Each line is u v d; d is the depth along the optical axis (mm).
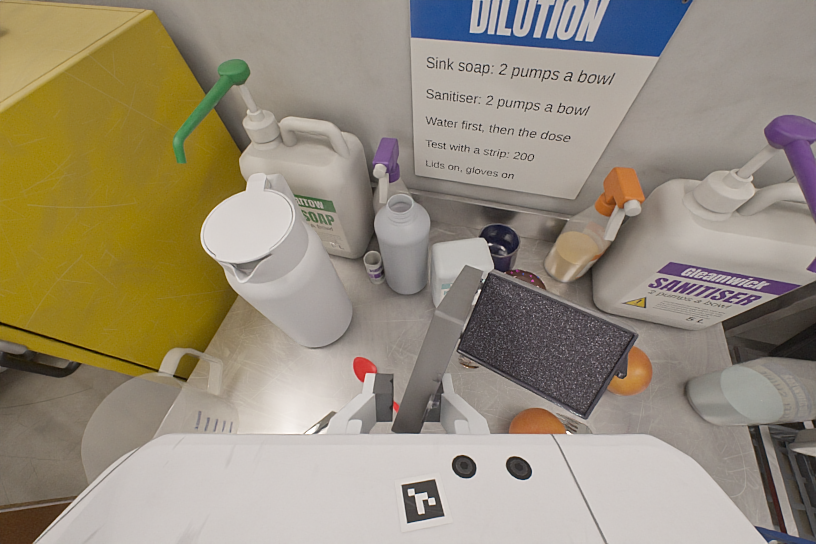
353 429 126
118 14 439
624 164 486
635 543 83
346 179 491
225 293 692
